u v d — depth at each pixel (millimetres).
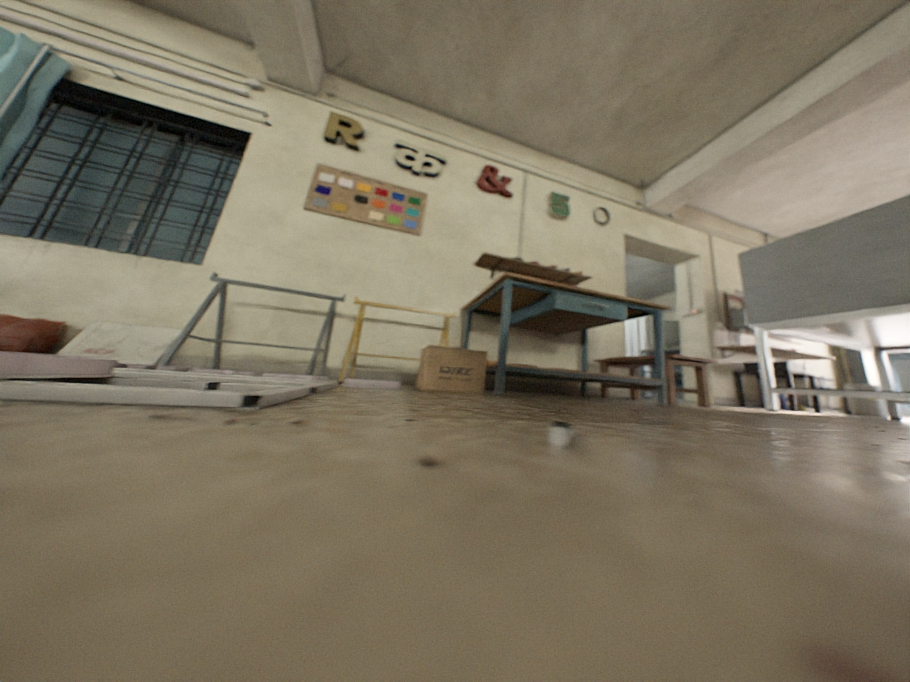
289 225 1435
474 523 90
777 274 1666
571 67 1554
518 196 1968
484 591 61
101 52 1319
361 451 162
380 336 1471
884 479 190
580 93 1688
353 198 1562
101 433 159
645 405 1099
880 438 476
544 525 92
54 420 180
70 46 1284
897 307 1253
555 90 1681
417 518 90
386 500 102
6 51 1127
